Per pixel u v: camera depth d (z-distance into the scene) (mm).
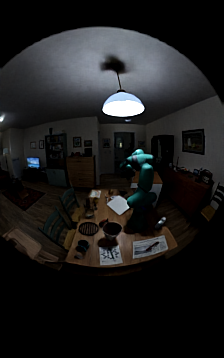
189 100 782
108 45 250
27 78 473
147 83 849
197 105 698
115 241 378
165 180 1753
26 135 3080
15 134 2533
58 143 2977
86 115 2663
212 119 388
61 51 261
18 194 1450
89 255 222
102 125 4055
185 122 1303
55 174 2714
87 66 603
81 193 2427
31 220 904
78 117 2815
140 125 3925
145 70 567
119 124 3996
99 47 285
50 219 517
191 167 1183
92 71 711
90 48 295
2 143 2303
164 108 1615
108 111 782
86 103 1755
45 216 1193
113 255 217
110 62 534
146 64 447
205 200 405
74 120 2877
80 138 2904
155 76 622
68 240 503
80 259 166
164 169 1865
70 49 266
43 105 1464
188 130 1237
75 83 953
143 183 510
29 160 2933
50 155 2823
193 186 755
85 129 2886
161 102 1352
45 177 2722
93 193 1251
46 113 1980
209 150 619
